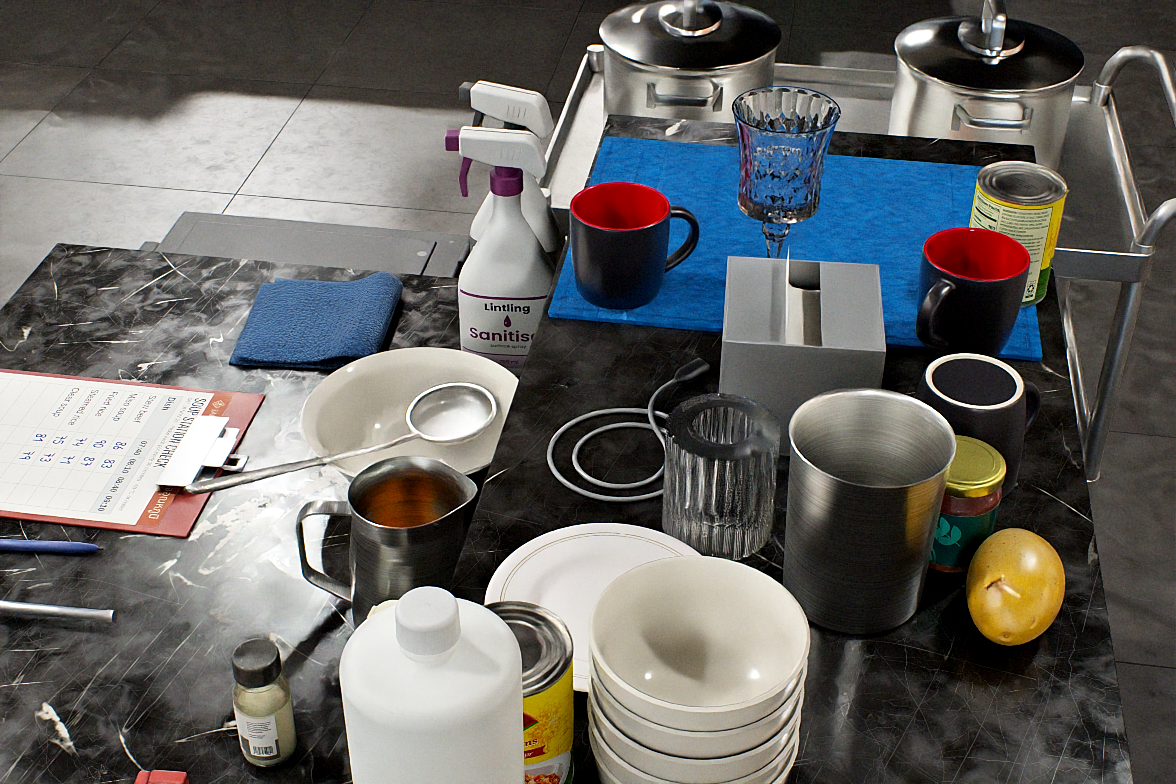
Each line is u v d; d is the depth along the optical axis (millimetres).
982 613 998
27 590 1383
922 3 4546
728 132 1630
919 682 998
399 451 1527
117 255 1851
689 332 1324
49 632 1341
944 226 1464
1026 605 990
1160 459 2810
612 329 1327
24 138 3819
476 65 4179
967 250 1305
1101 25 4420
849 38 4337
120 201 3565
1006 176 1332
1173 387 2991
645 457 1185
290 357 1667
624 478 1164
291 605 1369
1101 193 1923
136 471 1515
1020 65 1827
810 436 1038
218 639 1335
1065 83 1824
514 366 1641
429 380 1552
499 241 1566
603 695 825
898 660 1013
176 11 4471
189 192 3601
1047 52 1855
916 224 1467
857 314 1163
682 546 1077
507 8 4501
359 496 1285
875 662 1012
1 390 1622
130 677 1299
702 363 1267
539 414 1228
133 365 1666
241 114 3932
